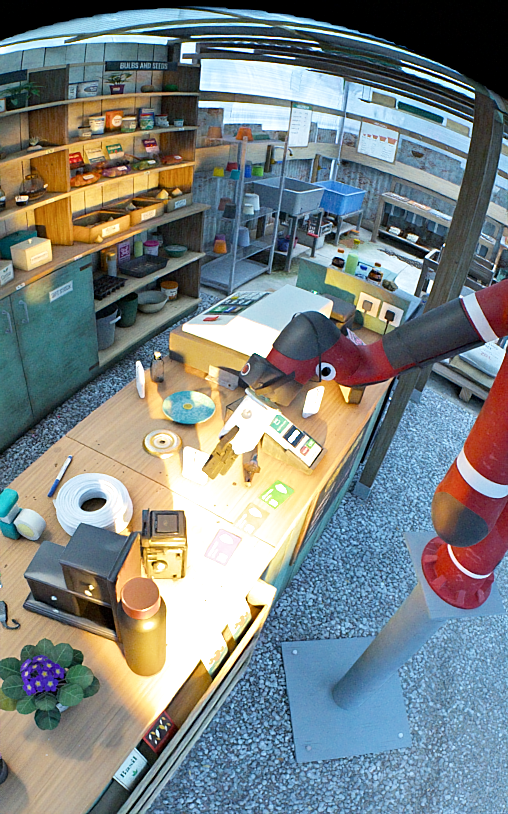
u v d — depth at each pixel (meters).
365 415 1.406
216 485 1.225
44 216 1.981
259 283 3.648
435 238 4.526
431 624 1.244
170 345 1.442
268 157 3.205
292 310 1.304
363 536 2.333
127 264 2.678
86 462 1.248
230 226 3.738
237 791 1.740
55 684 0.827
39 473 1.225
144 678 0.975
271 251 3.570
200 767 1.778
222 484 1.228
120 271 2.653
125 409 1.356
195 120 1.974
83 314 2.334
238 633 1.254
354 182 4.479
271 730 1.858
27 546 1.114
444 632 2.096
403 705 1.905
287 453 1.246
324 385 1.467
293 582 2.188
